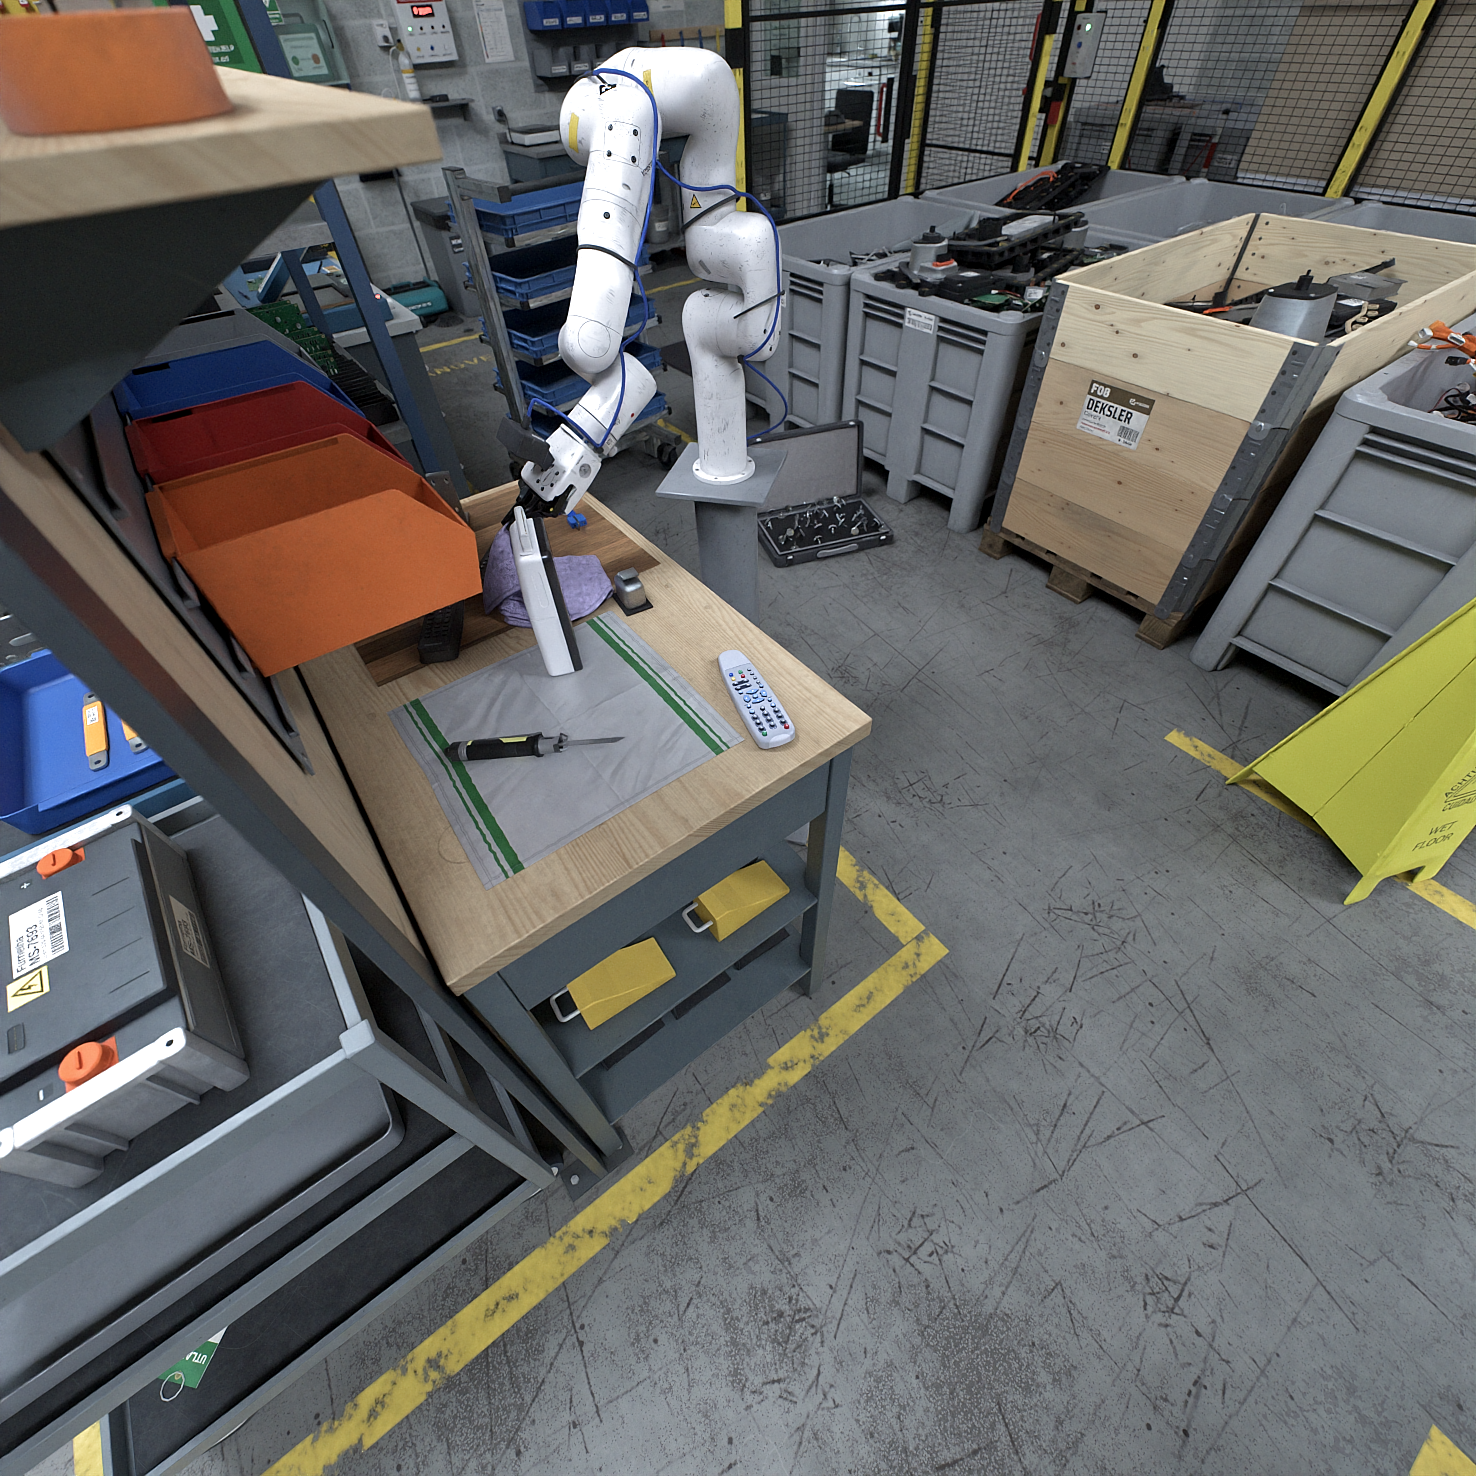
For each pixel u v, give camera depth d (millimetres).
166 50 294
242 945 777
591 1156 1226
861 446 2856
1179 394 1911
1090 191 3752
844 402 3003
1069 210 3234
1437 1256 1220
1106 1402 1112
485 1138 941
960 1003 1551
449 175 2216
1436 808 1476
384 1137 892
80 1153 615
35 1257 569
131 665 353
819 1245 1264
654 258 5905
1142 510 2144
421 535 625
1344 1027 1485
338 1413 1138
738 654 988
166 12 291
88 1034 613
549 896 759
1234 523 1975
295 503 677
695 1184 1336
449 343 4646
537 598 892
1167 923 1661
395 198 4759
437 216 4520
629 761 885
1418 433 1569
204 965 729
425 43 4339
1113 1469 1063
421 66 4453
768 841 972
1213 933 1639
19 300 329
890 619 2482
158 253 347
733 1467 1079
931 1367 1148
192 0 3652
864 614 2507
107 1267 855
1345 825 1651
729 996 1420
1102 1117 1387
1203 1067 1442
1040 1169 1331
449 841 814
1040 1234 1263
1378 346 1802
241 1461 1104
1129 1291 1204
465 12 4429
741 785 854
